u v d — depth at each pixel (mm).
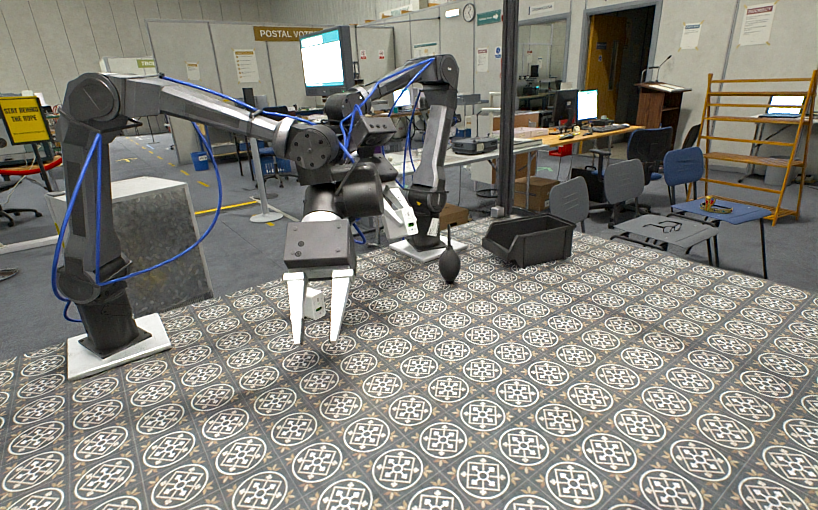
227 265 3463
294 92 9330
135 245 2092
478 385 601
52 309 2886
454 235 1182
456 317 775
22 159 4037
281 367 662
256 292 910
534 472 465
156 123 15605
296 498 450
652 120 5588
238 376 646
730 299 788
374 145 796
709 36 5470
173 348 726
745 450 479
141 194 2073
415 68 908
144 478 483
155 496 460
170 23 7715
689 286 842
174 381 642
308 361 673
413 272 967
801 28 4790
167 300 2264
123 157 9857
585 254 1015
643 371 612
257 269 3357
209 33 8109
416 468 477
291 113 6718
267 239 4012
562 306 794
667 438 499
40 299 3040
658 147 3583
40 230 4653
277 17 26542
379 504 439
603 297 818
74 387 641
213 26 8118
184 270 2309
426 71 922
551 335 707
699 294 811
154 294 2205
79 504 456
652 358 639
